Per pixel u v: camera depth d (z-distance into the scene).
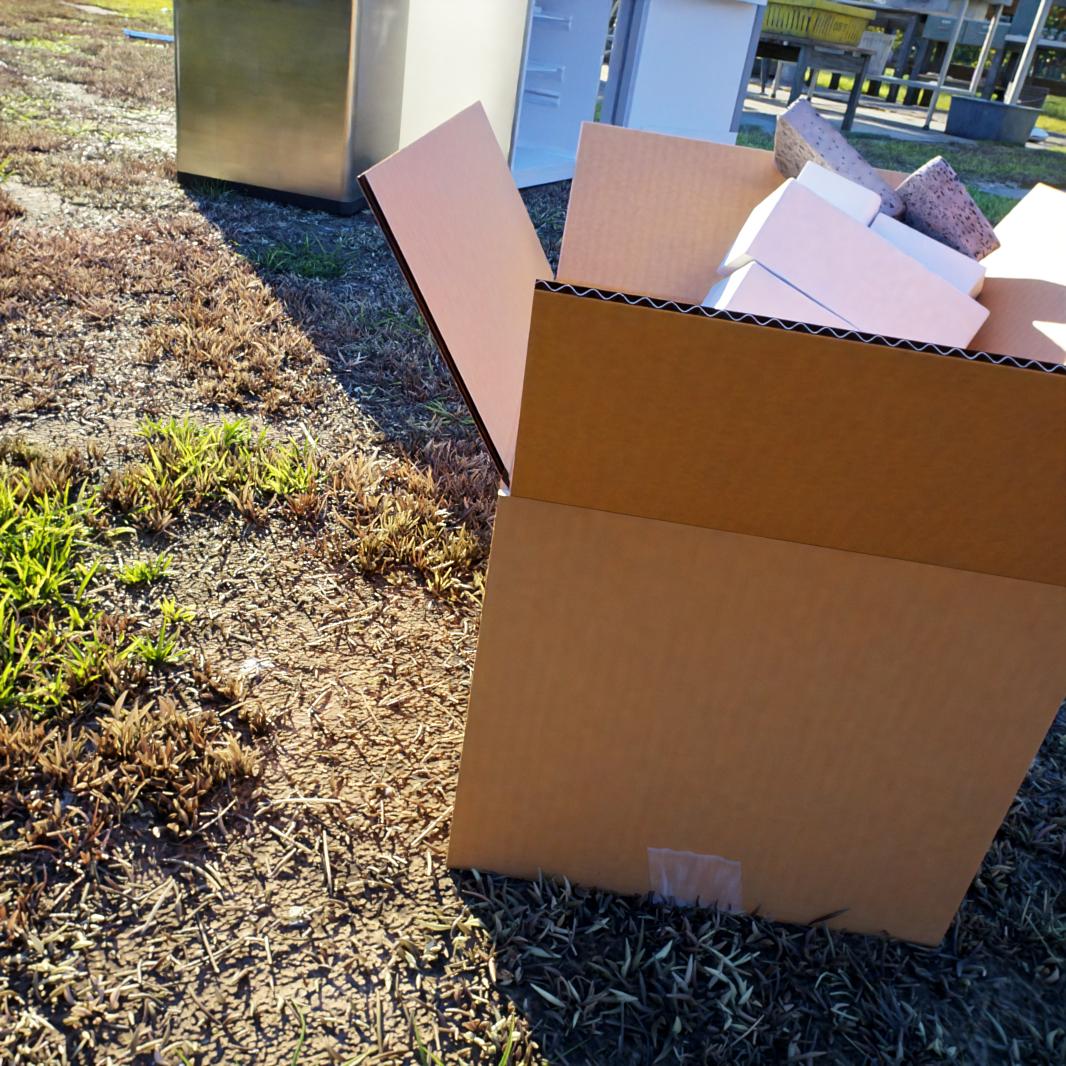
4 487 0.775
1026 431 0.320
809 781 0.469
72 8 5.222
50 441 0.869
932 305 0.590
